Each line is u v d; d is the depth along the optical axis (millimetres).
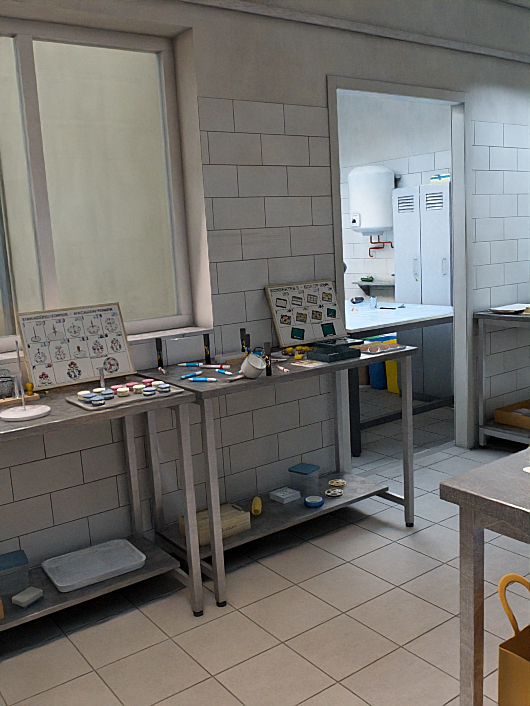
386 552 3123
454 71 4067
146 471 3117
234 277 3290
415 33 3843
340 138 6749
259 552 3199
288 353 3160
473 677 1535
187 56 3092
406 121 6046
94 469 2966
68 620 2696
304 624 2578
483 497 1402
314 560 3087
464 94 4124
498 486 1449
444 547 3136
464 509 1486
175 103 3218
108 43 2996
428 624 2528
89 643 2530
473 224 4309
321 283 3581
